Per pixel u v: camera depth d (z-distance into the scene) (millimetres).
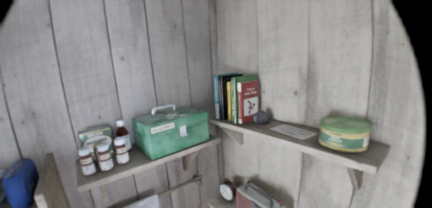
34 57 711
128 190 1058
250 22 978
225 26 1131
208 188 1397
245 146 1216
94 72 858
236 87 934
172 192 1228
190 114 892
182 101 1147
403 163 558
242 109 948
